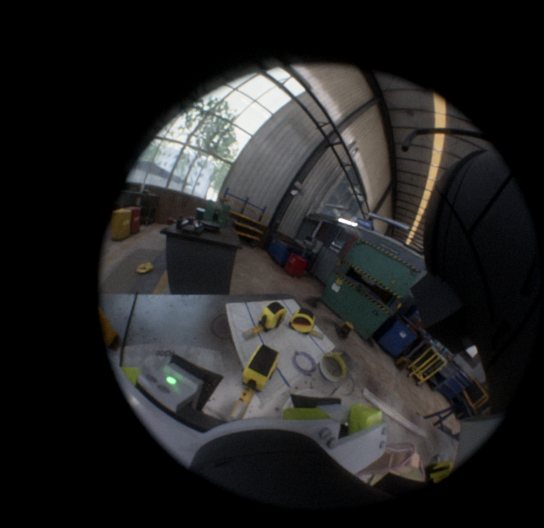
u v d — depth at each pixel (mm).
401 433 95
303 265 3032
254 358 117
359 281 3075
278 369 175
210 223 516
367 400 182
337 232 3717
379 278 1936
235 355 147
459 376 929
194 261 421
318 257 4213
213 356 117
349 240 3453
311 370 201
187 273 410
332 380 203
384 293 2648
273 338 235
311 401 57
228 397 83
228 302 236
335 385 198
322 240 4116
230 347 153
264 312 226
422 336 1709
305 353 234
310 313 301
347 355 314
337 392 178
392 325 2001
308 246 2858
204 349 113
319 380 195
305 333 302
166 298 104
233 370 123
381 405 172
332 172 3586
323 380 199
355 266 2232
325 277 3997
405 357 1798
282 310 246
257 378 104
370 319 1991
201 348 110
